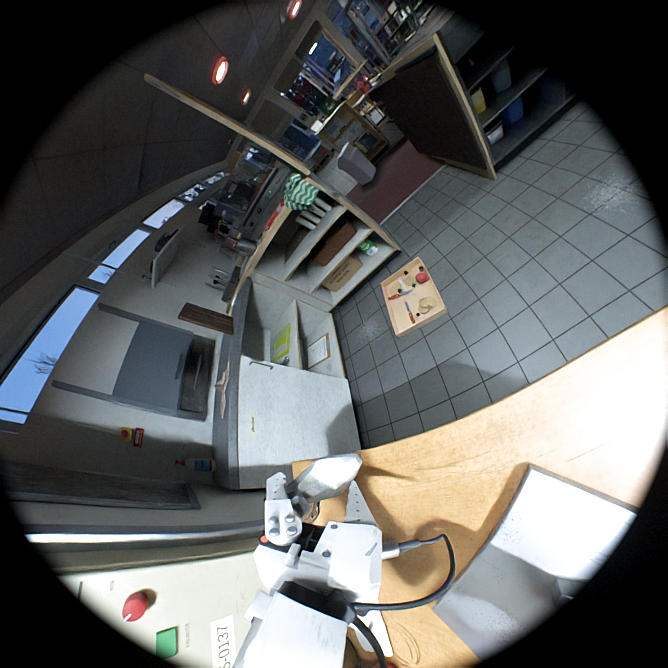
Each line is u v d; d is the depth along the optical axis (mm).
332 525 85
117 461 585
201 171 2636
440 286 1086
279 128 3303
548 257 564
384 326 1385
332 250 1412
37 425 380
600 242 366
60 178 462
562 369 93
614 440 52
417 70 443
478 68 372
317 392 1159
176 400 955
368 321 1524
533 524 67
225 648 82
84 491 223
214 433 972
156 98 722
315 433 992
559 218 507
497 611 52
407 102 716
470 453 139
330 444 1008
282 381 1045
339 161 1839
